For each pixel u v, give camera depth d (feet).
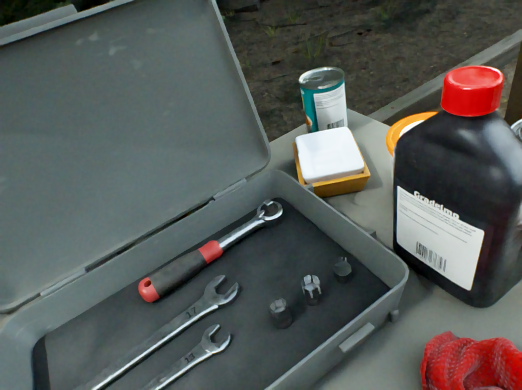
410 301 1.252
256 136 1.616
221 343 1.151
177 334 1.230
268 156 1.635
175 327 1.226
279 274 1.333
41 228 1.309
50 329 1.370
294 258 1.375
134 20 1.290
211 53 1.444
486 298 1.128
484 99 0.833
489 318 1.154
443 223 1.066
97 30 1.244
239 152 1.603
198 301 1.289
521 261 1.281
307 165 1.755
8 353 1.208
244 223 1.581
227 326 1.214
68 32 1.203
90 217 1.378
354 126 2.173
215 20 1.408
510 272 1.115
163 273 1.353
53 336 1.331
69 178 1.313
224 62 1.474
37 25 1.146
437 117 0.957
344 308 1.176
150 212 1.481
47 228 1.318
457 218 1.009
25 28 1.134
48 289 1.328
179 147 1.474
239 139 1.589
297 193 1.555
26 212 1.275
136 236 1.449
